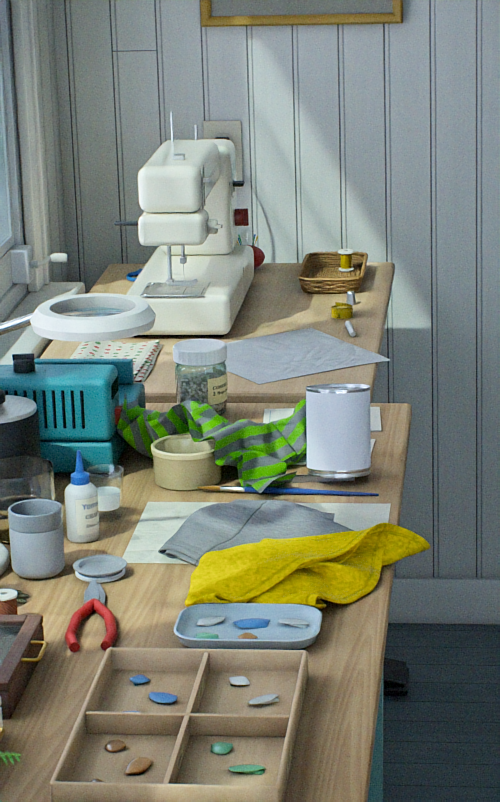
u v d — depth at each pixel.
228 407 3.032
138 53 3.914
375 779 3.119
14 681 2.074
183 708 2.057
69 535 2.520
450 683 3.887
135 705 2.067
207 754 1.960
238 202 3.975
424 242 3.959
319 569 2.365
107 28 3.907
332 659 2.171
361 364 3.223
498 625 4.140
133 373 2.982
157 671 2.143
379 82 3.882
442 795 3.469
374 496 2.647
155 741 1.989
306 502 2.633
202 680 2.079
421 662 3.982
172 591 2.363
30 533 2.386
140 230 3.359
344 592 2.336
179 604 2.325
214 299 3.372
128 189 3.990
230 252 3.666
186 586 2.376
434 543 4.128
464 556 4.130
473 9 3.827
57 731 2.028
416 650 4.036
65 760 1.910
